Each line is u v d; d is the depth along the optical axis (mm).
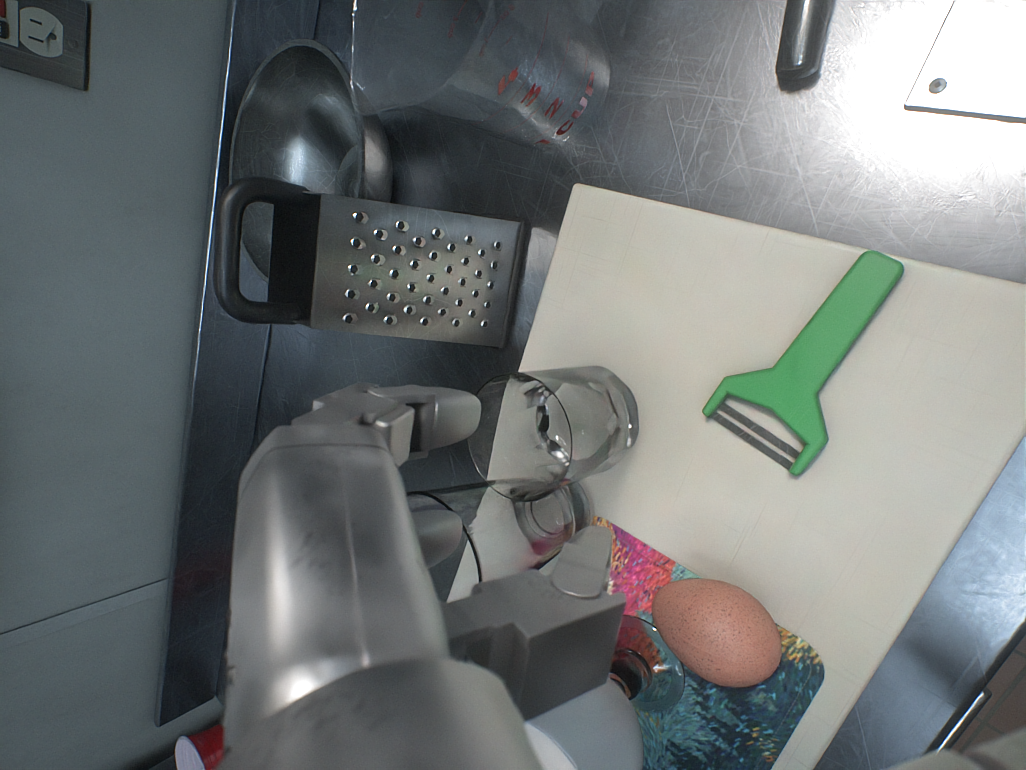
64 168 491
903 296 288
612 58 387
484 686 86
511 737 78
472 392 496
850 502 311
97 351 573
